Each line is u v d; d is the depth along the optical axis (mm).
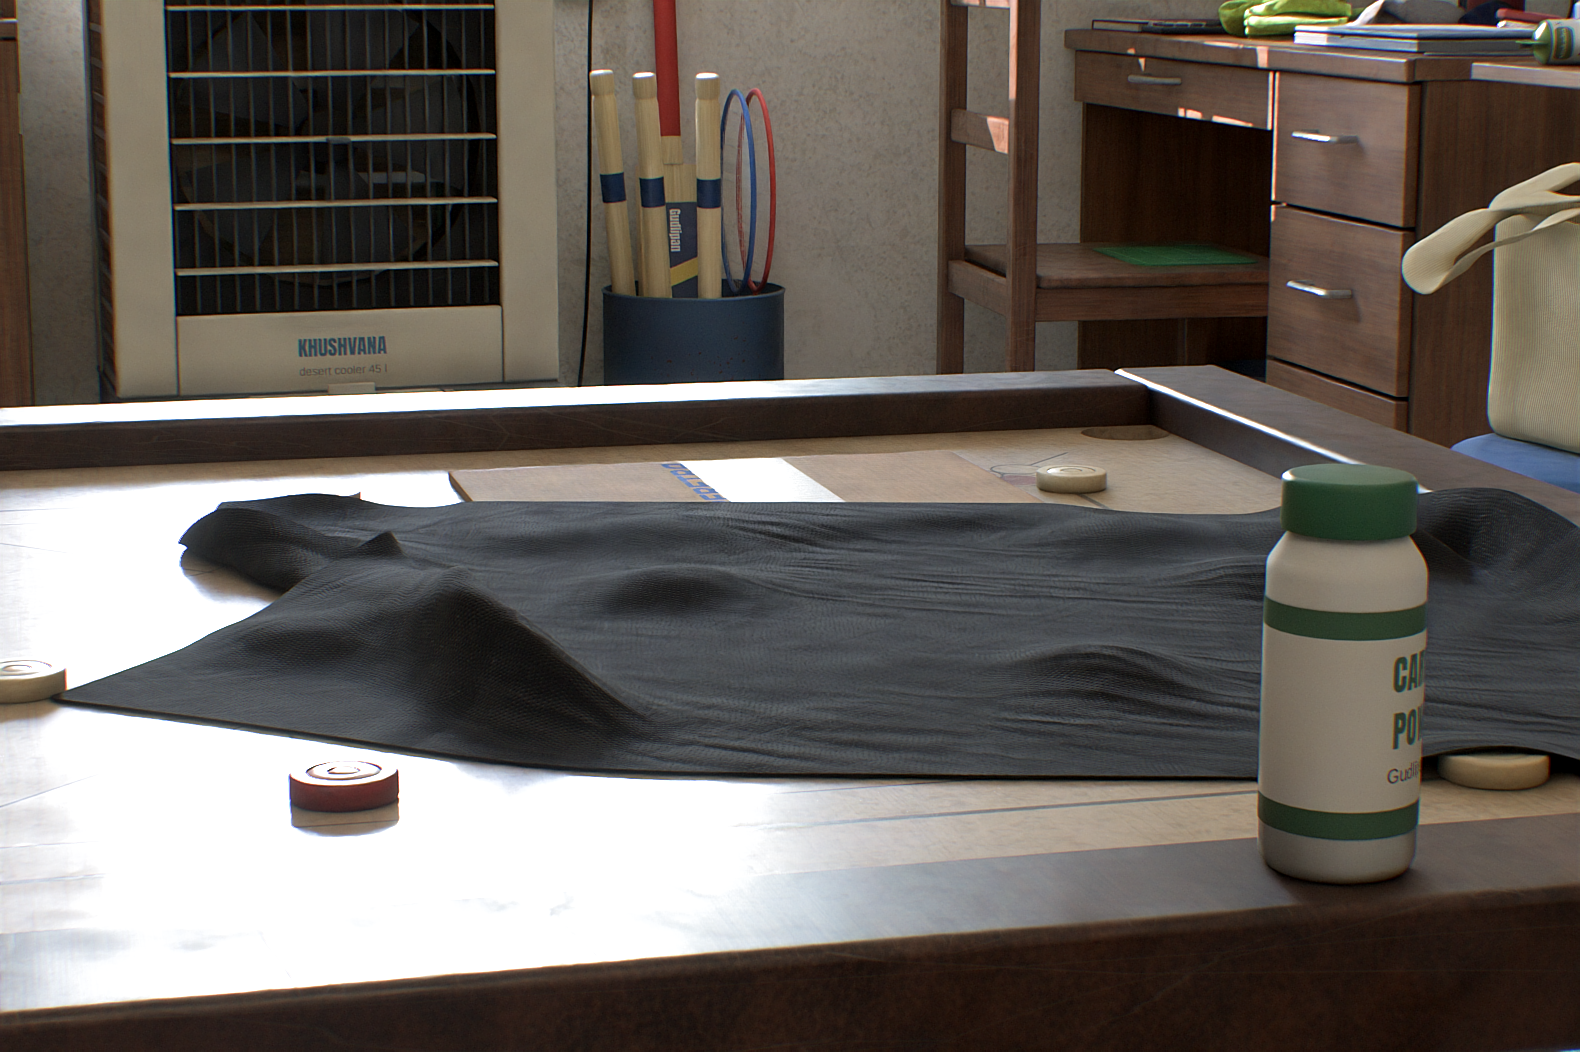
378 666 1000
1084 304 3988
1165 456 1436
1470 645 1045
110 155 3748
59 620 1087
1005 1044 687
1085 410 1520
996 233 4538
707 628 1069
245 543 1160
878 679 996
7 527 1259
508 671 946
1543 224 2453
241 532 1166
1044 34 4499
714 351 4149
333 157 3905
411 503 1314
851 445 1466
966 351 4561
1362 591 701
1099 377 1548
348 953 668
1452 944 711
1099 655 993
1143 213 4546
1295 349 3751
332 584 1092
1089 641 1046
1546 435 2604
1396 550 706
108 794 867
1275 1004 702
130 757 906
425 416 1437
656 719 935
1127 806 856
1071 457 1433
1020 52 3900
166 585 1146
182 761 901
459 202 3892
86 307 4224
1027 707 960
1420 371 3472
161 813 848
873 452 1446
